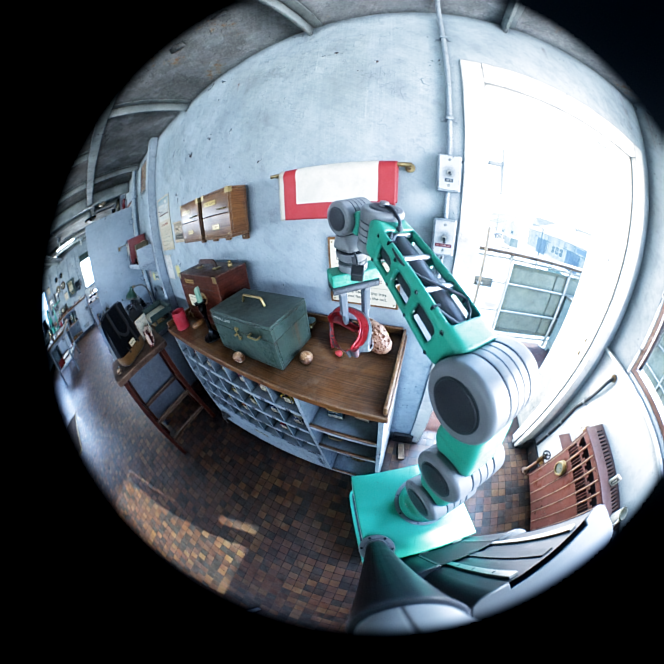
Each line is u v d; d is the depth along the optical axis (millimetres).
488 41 182
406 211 607
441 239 584
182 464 707
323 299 842
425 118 444
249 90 437
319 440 777
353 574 368
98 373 800
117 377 435
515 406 144
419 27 213
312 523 667
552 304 1862
